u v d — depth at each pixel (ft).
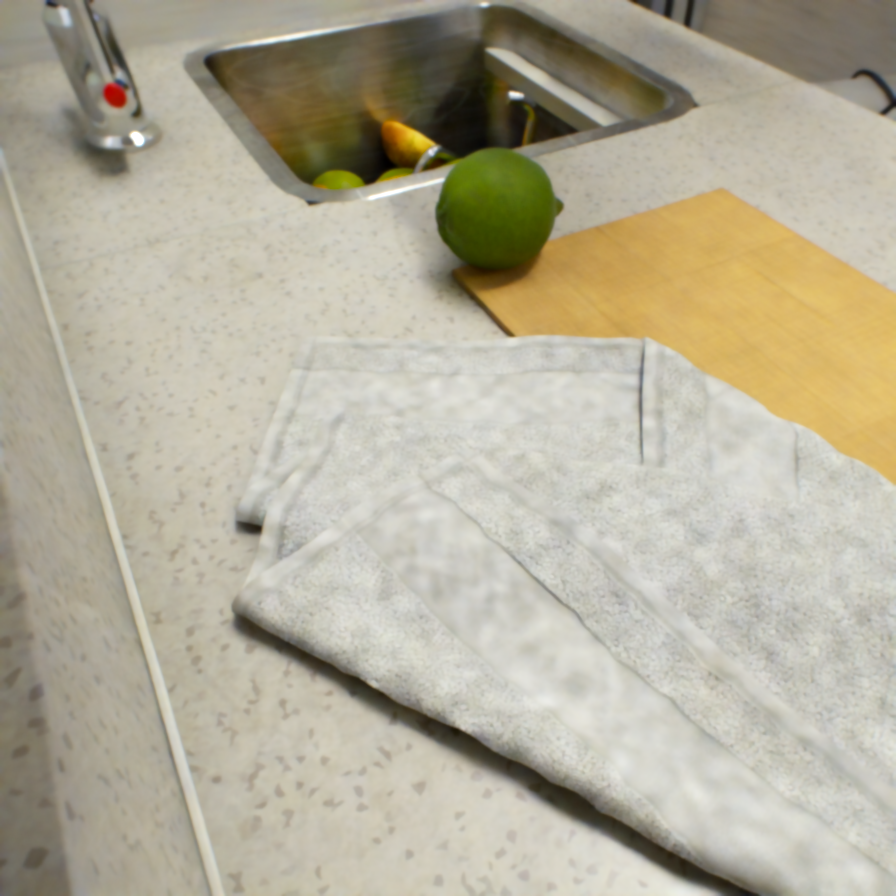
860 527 0.869
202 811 0.745
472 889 0.697
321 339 1.240
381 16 2.355
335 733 0.798
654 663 0.815
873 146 1.740
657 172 1.665
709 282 1.349
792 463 0.985
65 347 1.246
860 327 1.256
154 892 0.542
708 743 0.761
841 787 0.731
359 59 2.373
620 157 1.715
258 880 0.703
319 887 0.698
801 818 0.701
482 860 0.713
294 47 2.261
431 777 0.766
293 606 0.844
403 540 0.887
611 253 1.416
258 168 1.679
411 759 0.779
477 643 0.837
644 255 1.411
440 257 1.434
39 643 0.535
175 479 1.046
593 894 0.694
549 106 2.334
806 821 0.698
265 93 2.306
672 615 0.832
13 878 0.429
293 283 1.374
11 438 0.707
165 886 0.572
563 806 0.746
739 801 0.709
